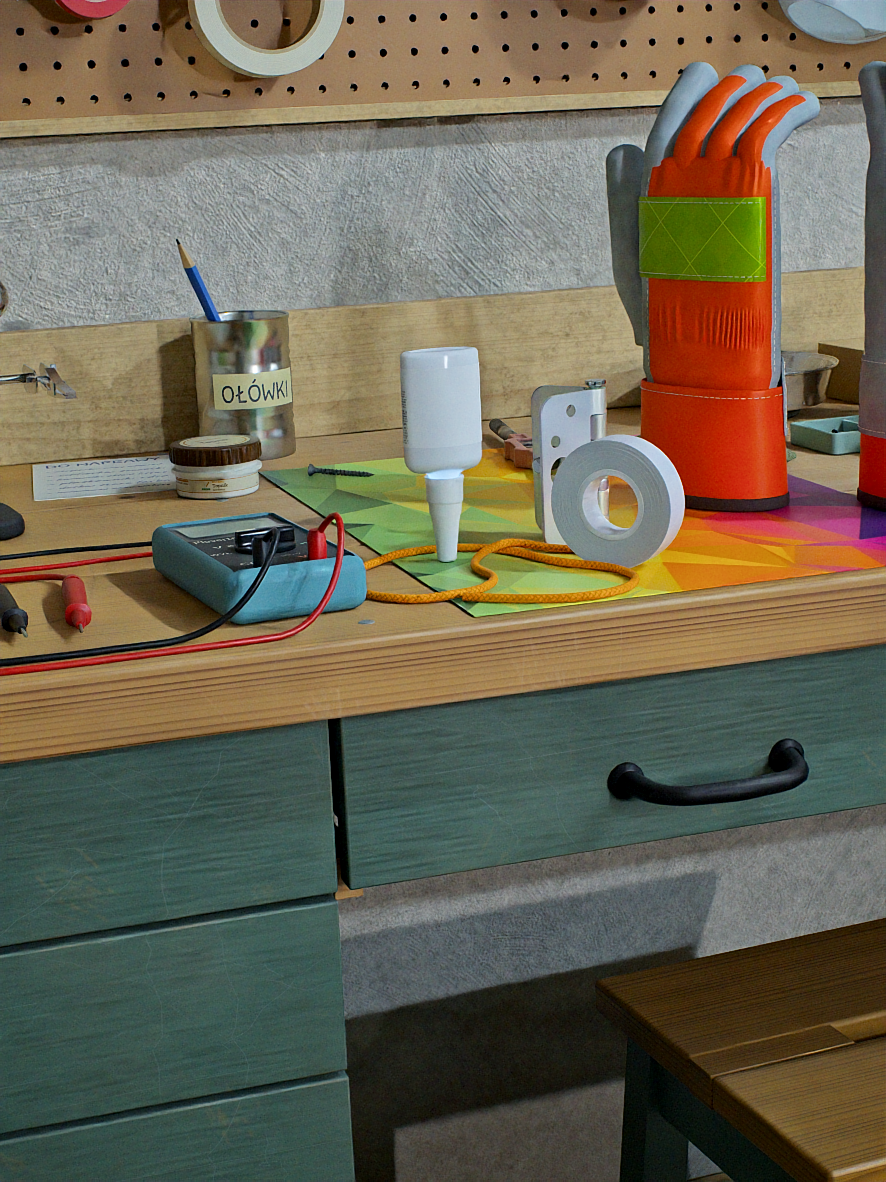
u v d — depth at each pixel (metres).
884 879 1.933
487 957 1.821
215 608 1.076
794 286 1.752
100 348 1.583
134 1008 1.063
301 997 1.090
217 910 1.066
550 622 1.057
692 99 1.295
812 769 1.158
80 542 1.288
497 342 1.681
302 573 1.065
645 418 1.325
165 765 1.041
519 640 1.054
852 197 1.778
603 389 1.197
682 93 1.296
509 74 1.637
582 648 1.066
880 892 1.934
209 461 1.397
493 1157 1.864
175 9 1.547
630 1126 1.447
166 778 1.043
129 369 1.593
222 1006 1.078
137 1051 1.068
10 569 1.208
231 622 1.064
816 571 1.118
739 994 1.405
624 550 1.137
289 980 1.086
